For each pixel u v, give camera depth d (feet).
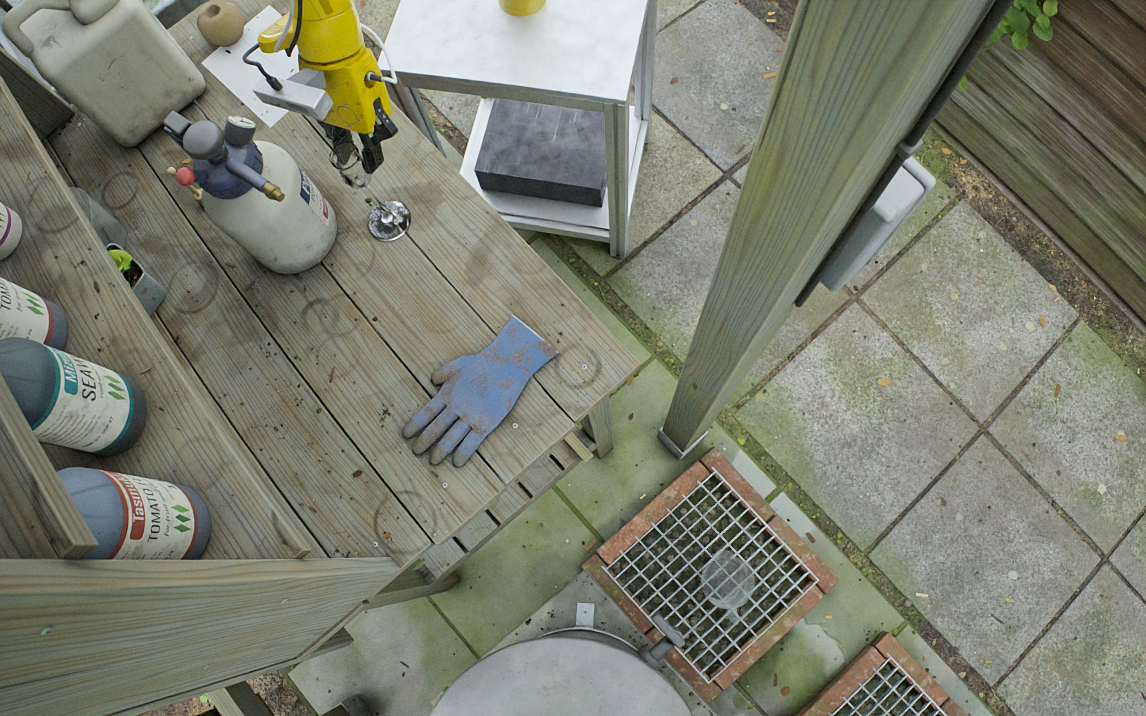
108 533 1.733
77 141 3.809
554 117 6.004
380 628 5.743
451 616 5.766
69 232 2.529
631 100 6.989
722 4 7.281
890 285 6.447
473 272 3.535
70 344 2.410
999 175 6.589
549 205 6.156
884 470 6.016
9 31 2.931
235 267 3.572
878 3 1.065
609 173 5.032
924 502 5.935
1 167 2.617
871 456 6.050
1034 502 5.903
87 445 2.121
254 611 2.071
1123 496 5.888
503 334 3.407
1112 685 5.469
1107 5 4.564
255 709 4.341
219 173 2.816
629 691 3.081
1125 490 5.901
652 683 3.118
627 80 4.187
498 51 4.261
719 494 5.956
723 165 6.782
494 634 5.724
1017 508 5.895
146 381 2.369
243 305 3.518
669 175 6.764
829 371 6.249
